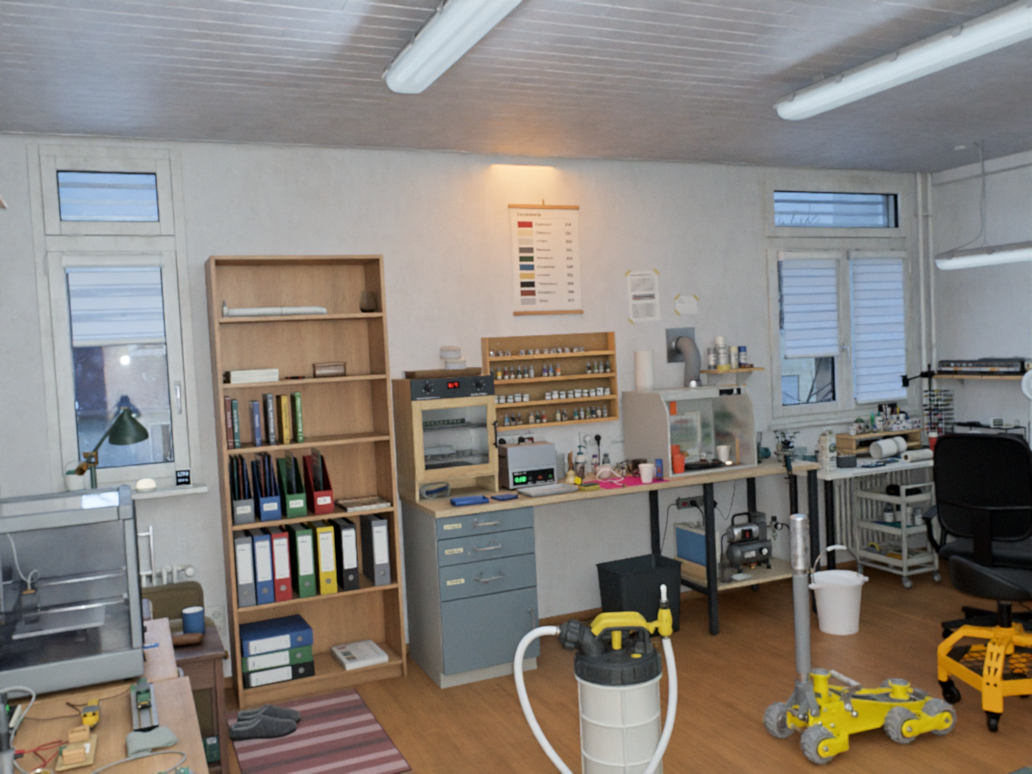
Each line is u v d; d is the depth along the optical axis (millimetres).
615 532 5288
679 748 3527
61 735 2090
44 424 4072
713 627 4815
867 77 3339
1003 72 3734
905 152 5366
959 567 3629
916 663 4287
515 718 3886
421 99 3703
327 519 4559
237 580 4119
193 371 4327
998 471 4232
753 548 5089
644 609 4804
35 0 2512
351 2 2639
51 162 4044
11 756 1768
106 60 3037
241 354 4388
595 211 5184
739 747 3510
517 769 3420
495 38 3014
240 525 4113
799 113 3719
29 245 4031
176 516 4308
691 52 3264
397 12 2735
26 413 4042
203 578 4364
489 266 4927
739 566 5070
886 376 6058
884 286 6040
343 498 4608
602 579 4907
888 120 4506
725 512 5604
